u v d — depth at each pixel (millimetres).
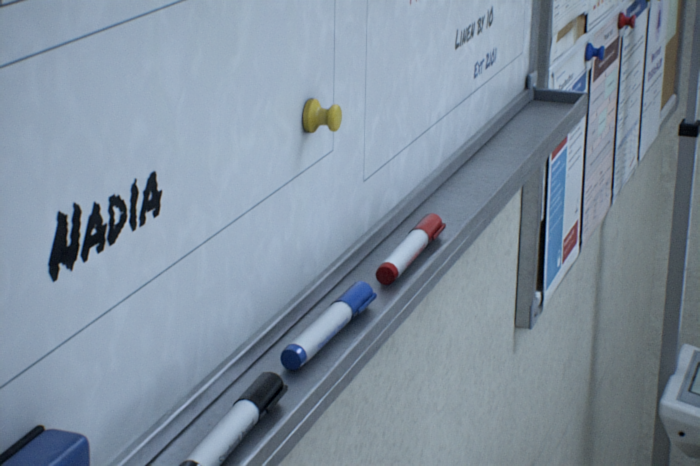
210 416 920
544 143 1487
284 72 997
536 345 1985
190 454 839
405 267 1152
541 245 1870
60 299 754
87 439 738
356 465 1300
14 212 703
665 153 2942
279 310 1041
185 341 901
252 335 999
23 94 698
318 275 1107
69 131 742
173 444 885
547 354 2066
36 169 717
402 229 1260
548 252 1865
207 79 885
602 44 2049
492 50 1516
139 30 798
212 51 887
